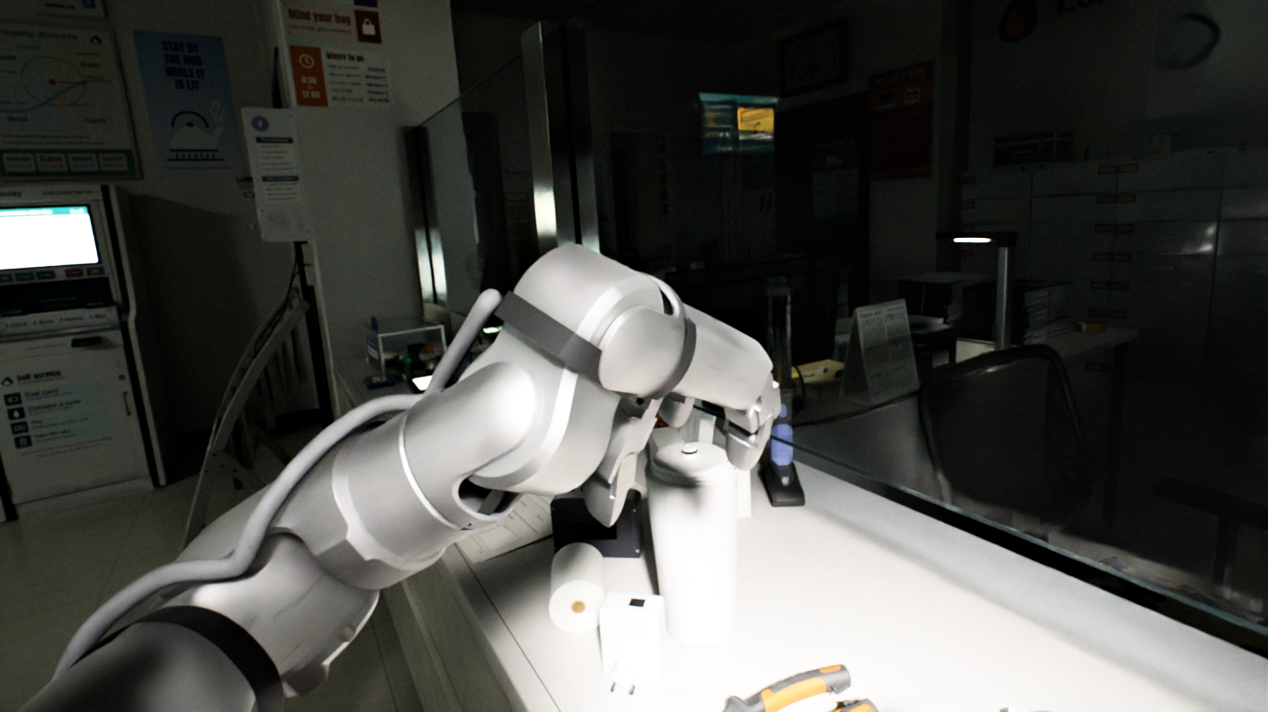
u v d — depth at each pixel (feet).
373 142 6.961
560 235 3.744
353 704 5.282
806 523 2.865
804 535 2.763
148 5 10.915
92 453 9.645
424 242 7.223
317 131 6.654
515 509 3.142
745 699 1.864
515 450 0.723
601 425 0.799
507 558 2.720
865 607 2.251
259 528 0.733
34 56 10.195
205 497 6.783
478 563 2.694
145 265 11.296
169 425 11.241
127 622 6.613
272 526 0.761
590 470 0.805
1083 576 3.757
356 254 6.996
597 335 0.729
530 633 2.219
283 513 0.768
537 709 1.873
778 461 3.091
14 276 9.491
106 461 9.748
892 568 2.478
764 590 2.386
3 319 9.314
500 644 2.170
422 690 4.392
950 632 2.097
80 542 8.462
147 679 0.577
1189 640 1.995
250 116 6.386
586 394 0.758
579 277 0.751
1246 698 1.760
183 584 0.755
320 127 6.665
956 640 2.057
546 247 3.892
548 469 0.727
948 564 2.482
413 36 7.061
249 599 0.762
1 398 9.020
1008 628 2.099
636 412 0.982
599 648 2.121
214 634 0.678
